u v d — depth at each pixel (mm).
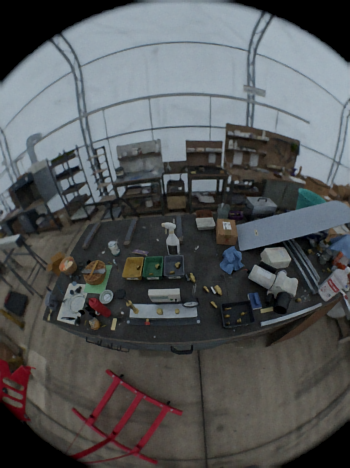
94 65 1012
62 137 2141
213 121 2423
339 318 1009
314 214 848
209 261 957
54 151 2322
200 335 618
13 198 2460
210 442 407
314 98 1394
